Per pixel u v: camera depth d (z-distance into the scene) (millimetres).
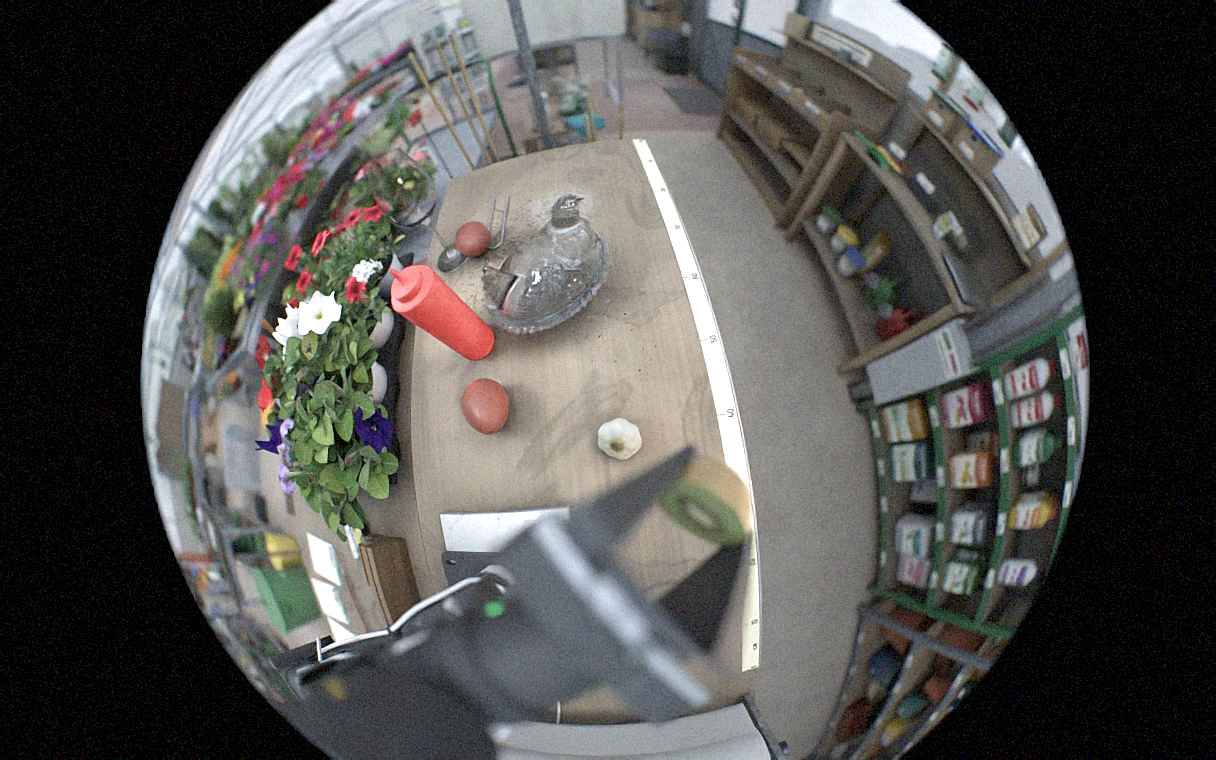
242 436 1041
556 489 334
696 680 251
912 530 728
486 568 257
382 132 1806
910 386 687
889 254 1024
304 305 238
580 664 63
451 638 69
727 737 136
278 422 196
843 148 704
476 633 73
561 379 368
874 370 881
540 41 882
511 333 387
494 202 458
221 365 804
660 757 123
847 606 887
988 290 421
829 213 1060
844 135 649
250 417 1330
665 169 1593
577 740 164
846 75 540
